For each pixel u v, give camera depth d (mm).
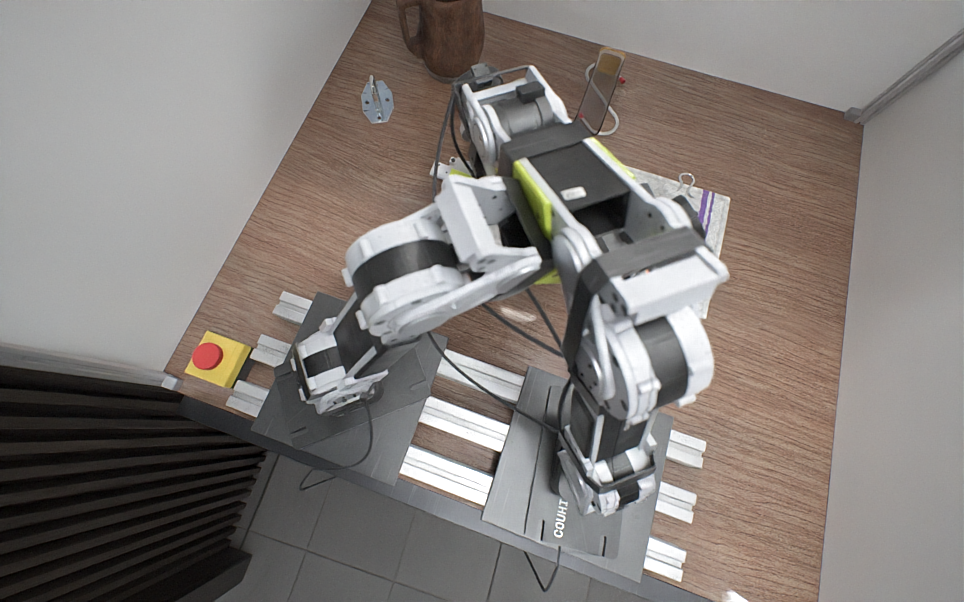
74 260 510
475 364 679
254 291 754
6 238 437
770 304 755
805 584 629
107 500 841
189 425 1025
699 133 860
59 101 442
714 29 817
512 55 914
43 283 485
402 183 820
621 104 879
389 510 1451
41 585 777
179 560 1177
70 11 426
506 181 338
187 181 632
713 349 731
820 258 782
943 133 679
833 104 871
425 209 336
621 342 289
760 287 764
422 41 812
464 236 288
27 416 643
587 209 357
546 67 905
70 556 822
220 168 686
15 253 449
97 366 564
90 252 526
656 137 856
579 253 275
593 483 441
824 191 823
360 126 857
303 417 638
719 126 865
